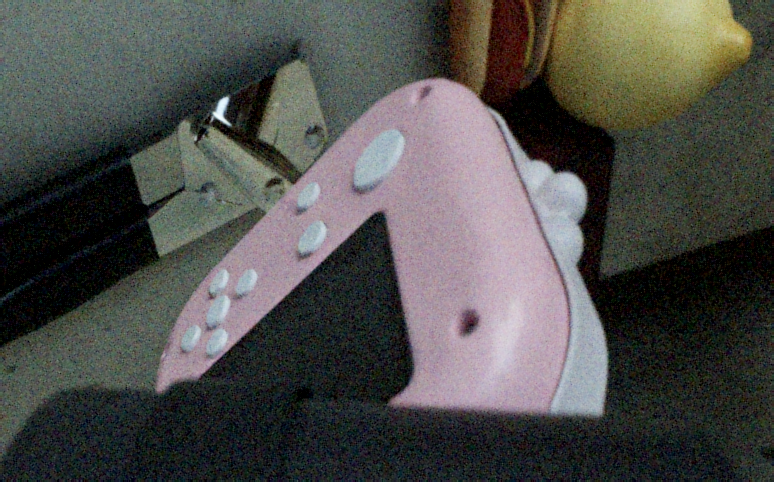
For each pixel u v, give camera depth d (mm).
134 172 361
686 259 642
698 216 449
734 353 572
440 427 61
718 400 548
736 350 573
